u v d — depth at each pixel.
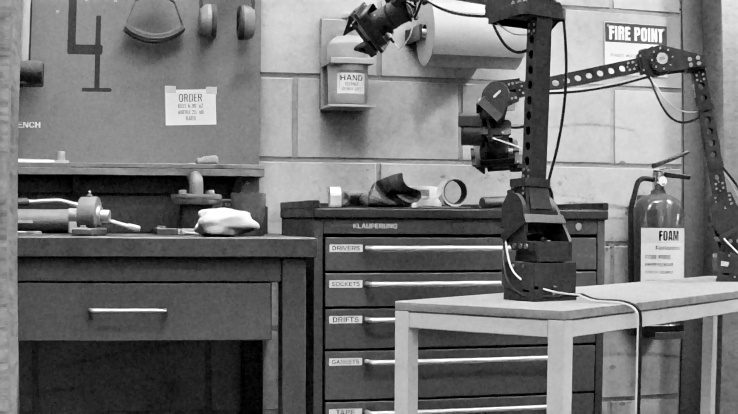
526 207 2.187
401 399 2.145
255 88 3.219
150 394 3.177
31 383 3.105
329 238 2.781
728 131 3.432
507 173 3.402
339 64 3.175
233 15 3.205
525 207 2.186
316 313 2.780
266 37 3.246
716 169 2.863
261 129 3.244
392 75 3.326
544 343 2.901
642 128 3.498
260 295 2.540
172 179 3.170
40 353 3.111
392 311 2.815
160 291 2.492
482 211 2.858
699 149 3.542
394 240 2.816
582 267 2.922
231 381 3.227
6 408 0.186
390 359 2.814
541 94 2.205
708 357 3.103
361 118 3.306
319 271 2.782
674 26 3.523
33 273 2.437
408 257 2.823
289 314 2.554
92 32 3.120
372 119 3.313
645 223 3.348
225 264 2.528
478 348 2.864
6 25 0.186
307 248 2.542
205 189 3.190
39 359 3.110
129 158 3.144
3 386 0.186
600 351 2.941
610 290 2.490
